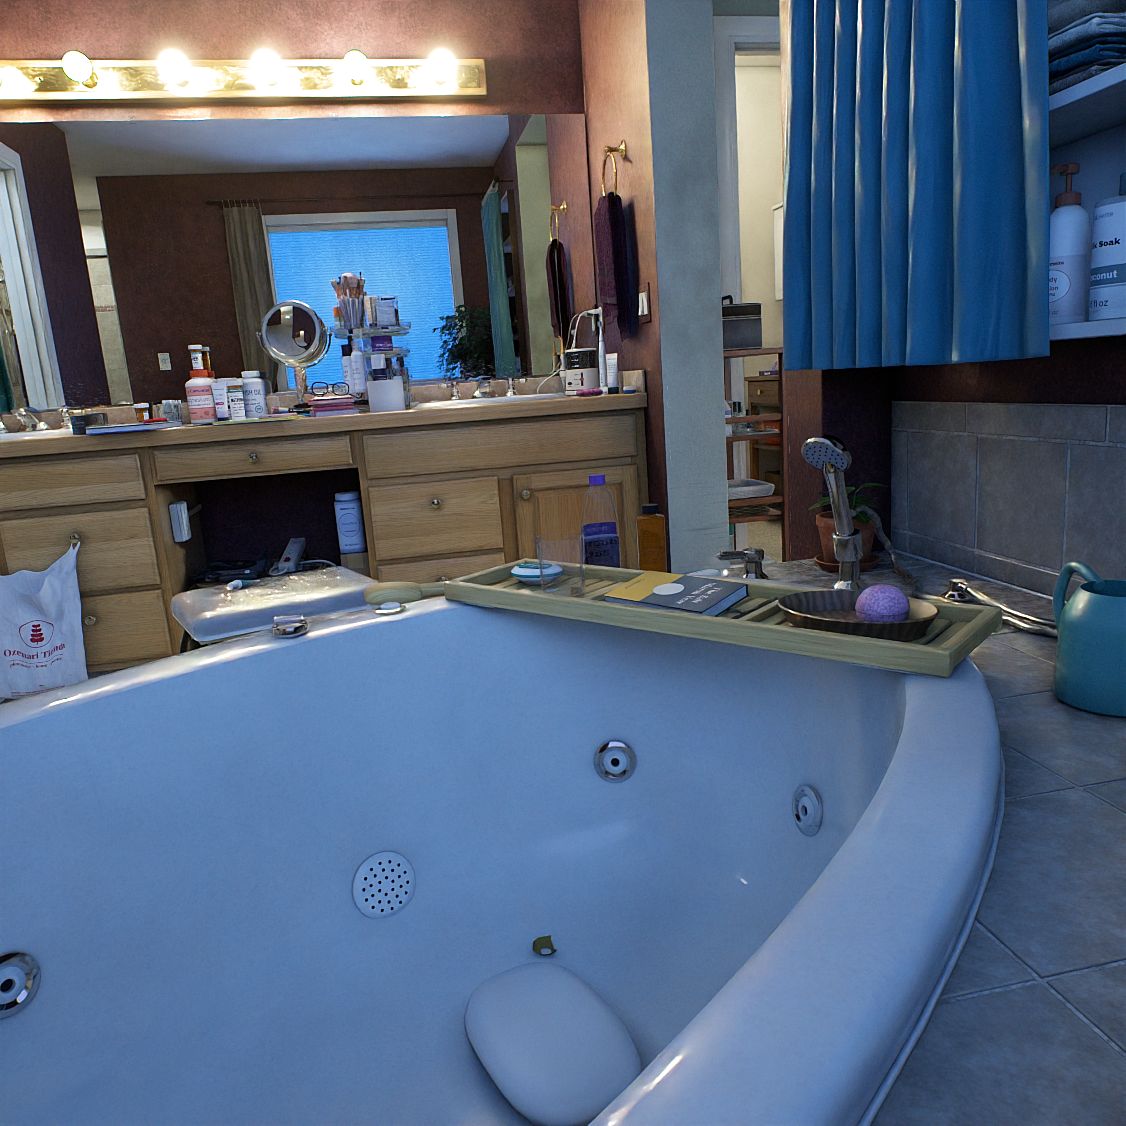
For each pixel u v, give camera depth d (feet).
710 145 8.474
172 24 9.533
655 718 4.843
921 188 3.835
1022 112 3.338
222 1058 3.681
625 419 9.419
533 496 9.410
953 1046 1.660
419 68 9.939
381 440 8.952
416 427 9.058
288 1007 3.945
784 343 5.182
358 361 9.808
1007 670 3.576
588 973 4.078
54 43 9.350
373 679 4.452
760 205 16.201
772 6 10.755
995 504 4.875
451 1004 3.945
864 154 4.239
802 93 4.781
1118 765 2.713
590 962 4.151
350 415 8.799
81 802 3.556
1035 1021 1.707
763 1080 1.421
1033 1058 1.619
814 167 4.688
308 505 10.771
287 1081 3.565
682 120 8.377
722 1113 1.363
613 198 9.155
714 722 4.690
